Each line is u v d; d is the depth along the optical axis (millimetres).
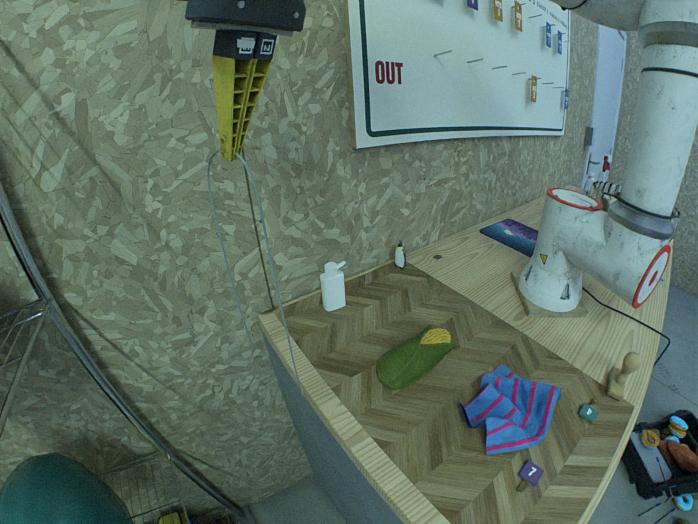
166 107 357
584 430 297
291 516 899
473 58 606
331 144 537
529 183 1046
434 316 549
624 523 612
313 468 920
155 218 417
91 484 346
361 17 429
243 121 236
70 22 221
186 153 405
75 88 266
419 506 263
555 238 463
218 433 677
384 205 670
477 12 548
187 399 583
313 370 459
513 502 243
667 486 552
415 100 572
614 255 342
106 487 389
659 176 257
